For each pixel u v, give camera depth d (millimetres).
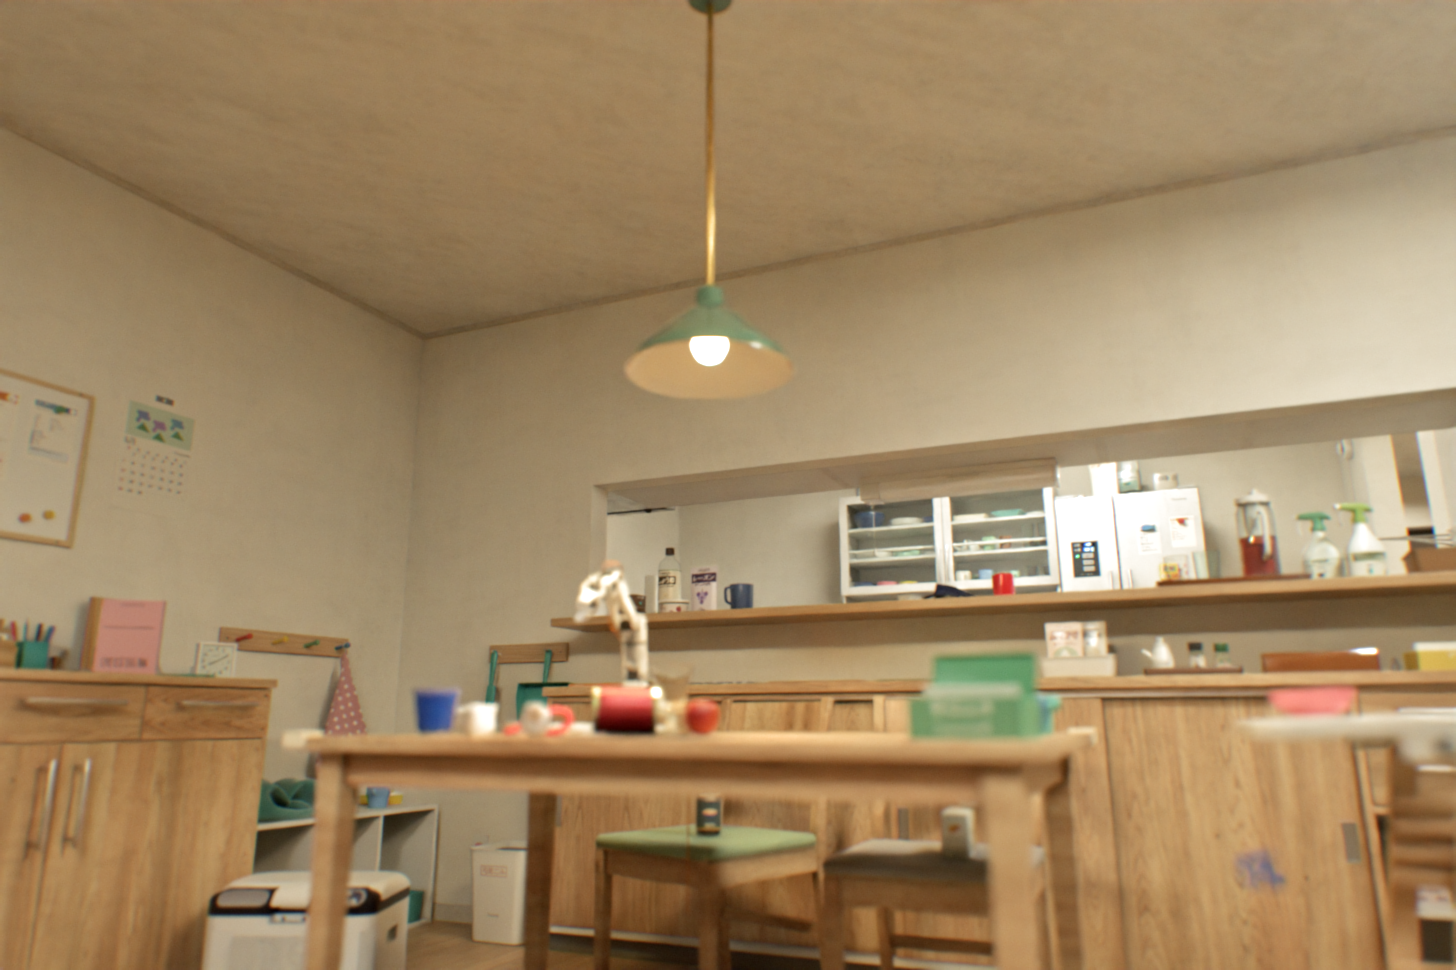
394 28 2414
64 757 2362
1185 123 2807
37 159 2850
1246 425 3044
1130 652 2883
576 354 3962
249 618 3358
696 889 2991
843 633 3254
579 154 2953
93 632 2803
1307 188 2959
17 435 2715
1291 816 2423
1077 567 4750
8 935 2212
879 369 3405
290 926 2491
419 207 3256
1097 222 3201
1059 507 4847
